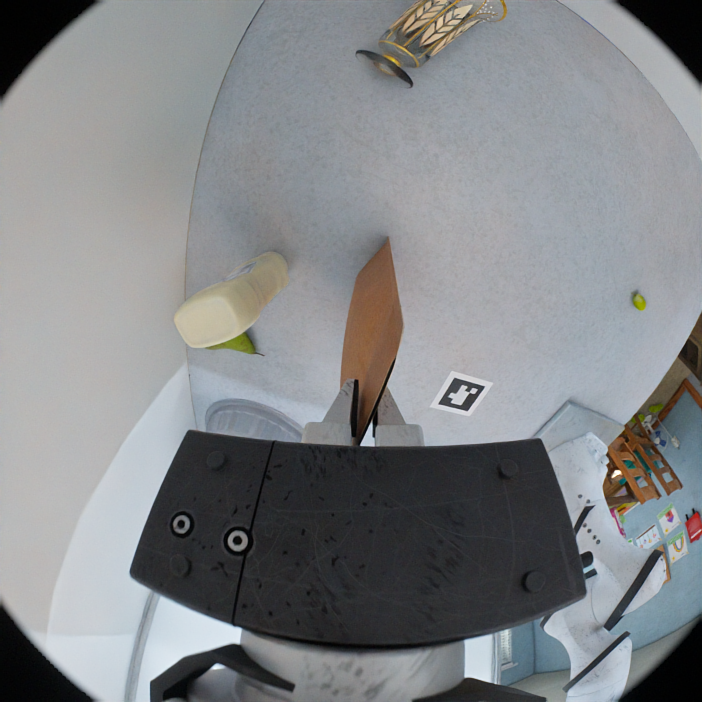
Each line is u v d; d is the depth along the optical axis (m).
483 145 0.200
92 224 0.128
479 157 0.208
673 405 1.311
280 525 0.056
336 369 0.374
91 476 0.181
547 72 0.123
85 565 0.130
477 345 0.331
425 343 0.338
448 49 0.138
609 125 0.134
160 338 0.300
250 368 0.390
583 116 0.143
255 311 0.192
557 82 0.127
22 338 0.084
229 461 0.070
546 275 0.266
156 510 0.054
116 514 0.225
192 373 0.413
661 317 0.252
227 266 0.303
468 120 0.187
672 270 0.205
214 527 0.053
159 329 0.292
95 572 0.145
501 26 0.098
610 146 0.151
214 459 0.069
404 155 0.219
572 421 0.377
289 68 0.166
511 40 0.109
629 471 0.786
